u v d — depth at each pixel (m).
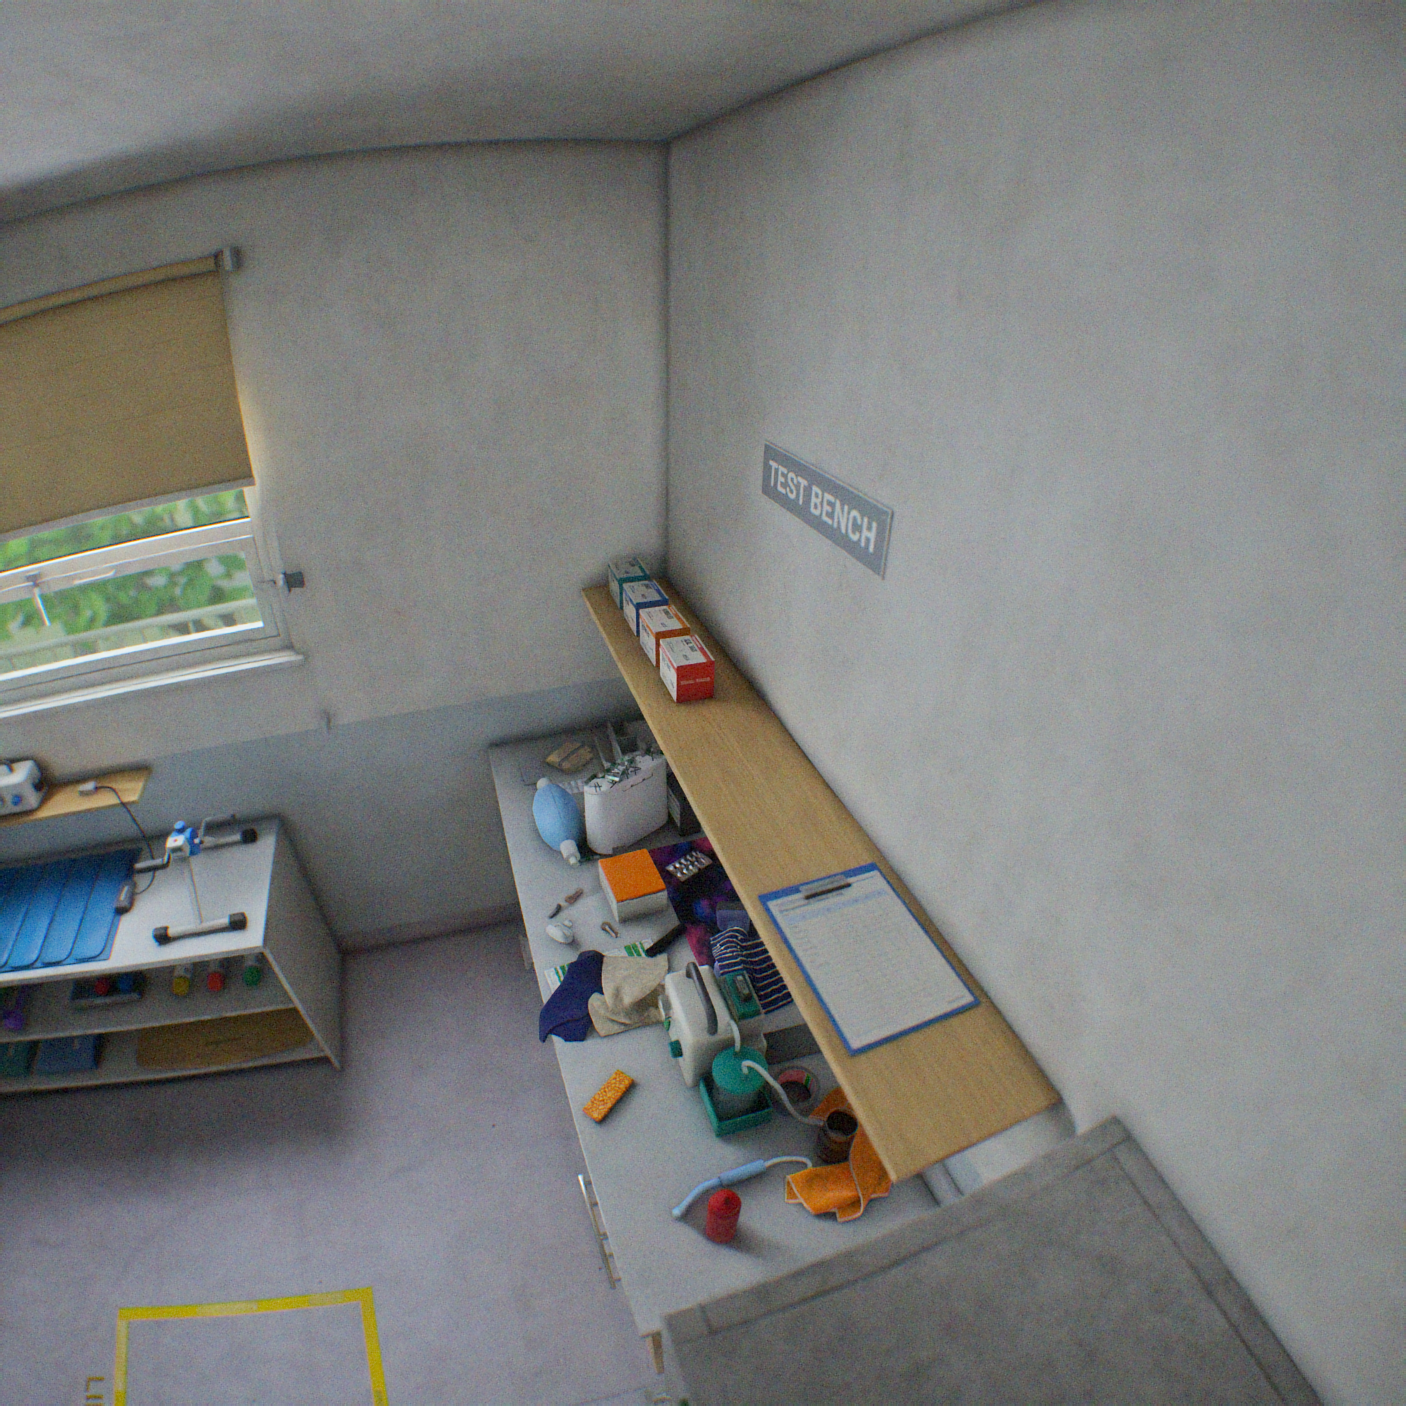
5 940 1.683
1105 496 0.673
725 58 0.854
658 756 1.967
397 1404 1.373
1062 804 0.818
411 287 1.583
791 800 1.391
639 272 1.737
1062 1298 0.575
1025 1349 0.536
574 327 1.771
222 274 1.401
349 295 1.542
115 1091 2.045
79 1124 1.904
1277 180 0.388
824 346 1.133
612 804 1.885
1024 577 0.819
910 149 0.794
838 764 1.383
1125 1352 0.512
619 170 1.568
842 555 1.229
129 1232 1.635
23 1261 1.449
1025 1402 0.489
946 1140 0.819
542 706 2.390
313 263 1.468
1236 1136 0.575
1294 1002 0.518
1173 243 0.505
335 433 1.720
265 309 1.487
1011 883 0.932
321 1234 1.766
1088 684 0.750
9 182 0.829
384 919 2.681
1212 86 0.401
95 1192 1.715
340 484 1.797
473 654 2.207
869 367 1.028
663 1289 1.058
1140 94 0.468
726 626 1.839
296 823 2.320
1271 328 0.445
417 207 1.476
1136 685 0.682
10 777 1.736
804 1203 1.182
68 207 1.158
